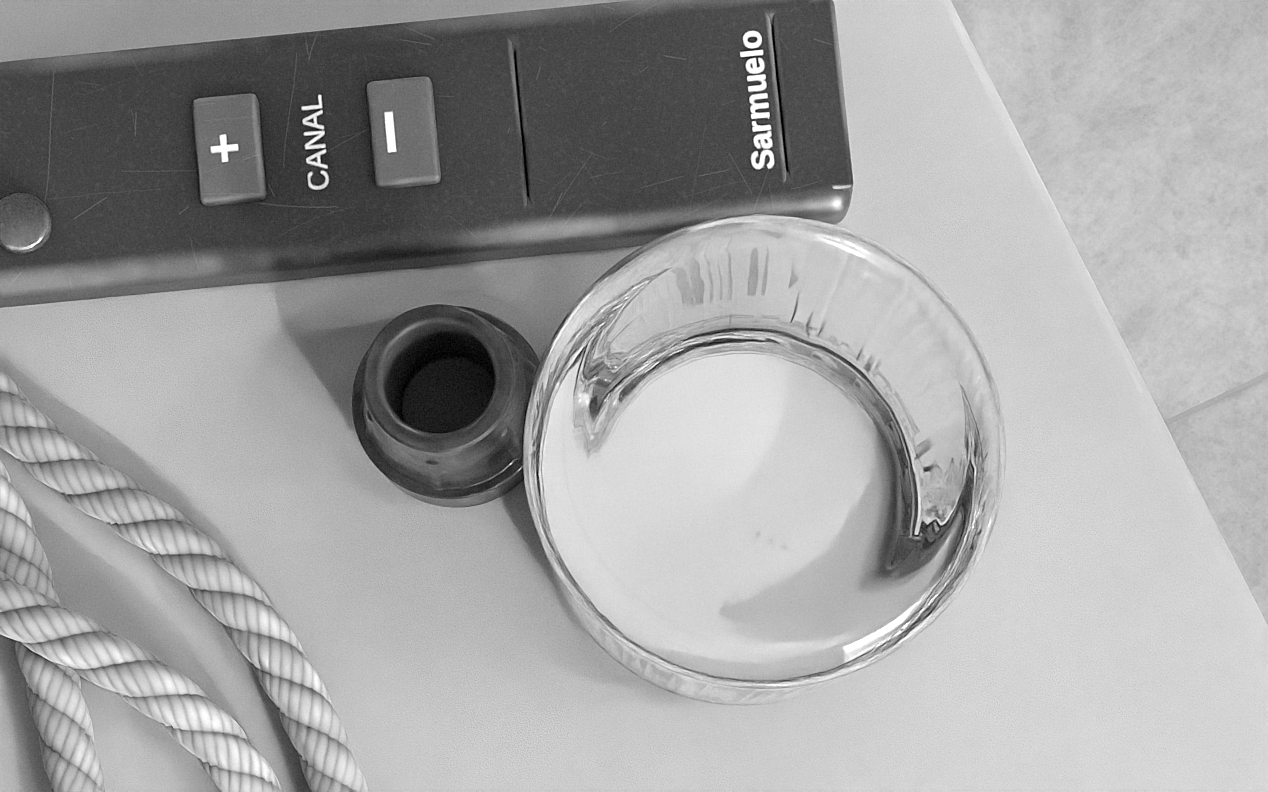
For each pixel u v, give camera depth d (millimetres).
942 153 461
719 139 444
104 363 460
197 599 450
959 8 1281
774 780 452
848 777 452
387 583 456
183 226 444
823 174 443
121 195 445
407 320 417
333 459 458
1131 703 452
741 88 445
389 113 442
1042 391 457
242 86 446
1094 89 1277
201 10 465
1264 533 1256
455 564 456
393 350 419
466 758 453
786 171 444
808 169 443
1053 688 453
